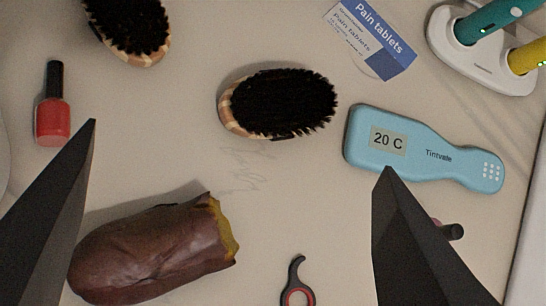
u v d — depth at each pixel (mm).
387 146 665
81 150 130
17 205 111
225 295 579
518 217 749
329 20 663
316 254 628
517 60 734
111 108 554
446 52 719
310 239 627
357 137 651
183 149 581
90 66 550
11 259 101
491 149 746
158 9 554
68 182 121
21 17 523
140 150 562
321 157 646
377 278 162
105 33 530
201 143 590
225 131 603
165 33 555
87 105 544
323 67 662
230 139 604
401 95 701
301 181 632
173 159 576
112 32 535
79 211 134
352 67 678
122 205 547
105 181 543
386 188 162
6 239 104
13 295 96
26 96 518
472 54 736
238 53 621
